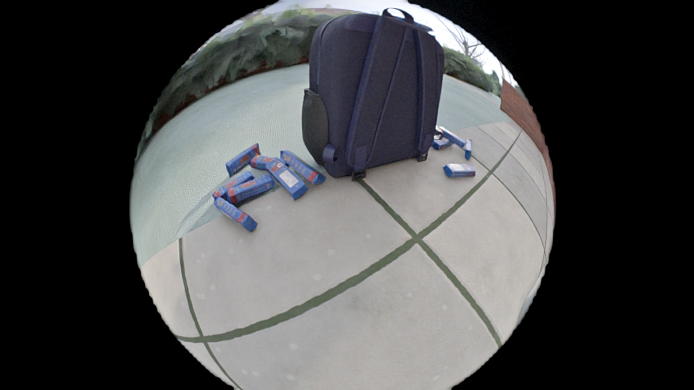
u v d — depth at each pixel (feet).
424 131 1.353
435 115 1.276
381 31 0.640
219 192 1.220
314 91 1.106
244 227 1.076
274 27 4.571
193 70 3.628
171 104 4.346
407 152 1.524
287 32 4.770
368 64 0.805
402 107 1.166
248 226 1.062
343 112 1.028
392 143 1.376
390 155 1.459
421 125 1.294
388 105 1.112
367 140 1.187
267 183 1.301
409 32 0.691
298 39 6.073
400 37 0.686
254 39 4.681
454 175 1.500
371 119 1.074
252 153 1.565
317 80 1.021
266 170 1.497
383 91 0.959
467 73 13.041
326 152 1.148
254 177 1.363
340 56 0.764
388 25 0.599
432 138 1.464
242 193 1.210
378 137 1.277
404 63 0.899
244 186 1.232
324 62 0.825
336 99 0.965
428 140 1.443
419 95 1.118
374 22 0.602
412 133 1.389
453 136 1.778
